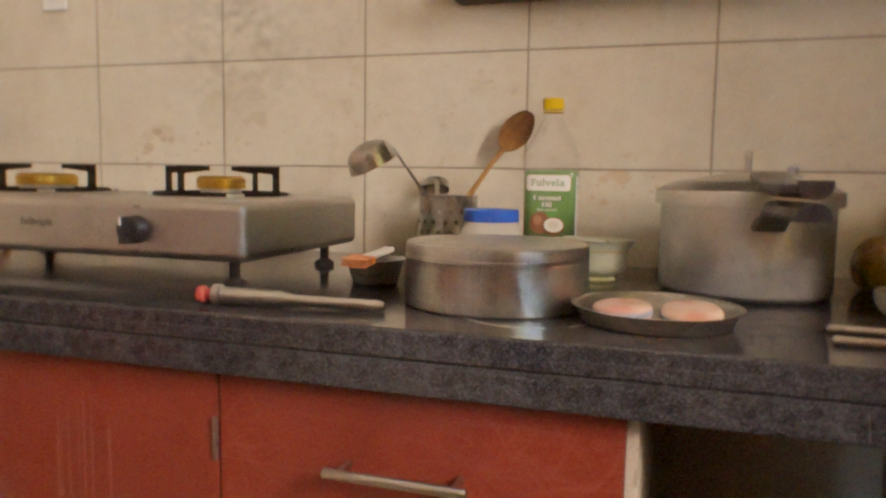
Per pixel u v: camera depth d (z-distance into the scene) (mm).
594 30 1213
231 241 896
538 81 1248
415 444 744
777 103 1138
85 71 1536
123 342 807
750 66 1145
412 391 706
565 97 1237
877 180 1105
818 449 1153
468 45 1280
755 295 867
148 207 930
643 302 761
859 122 1106
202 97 1454
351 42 1347
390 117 1336
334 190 1383
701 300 800
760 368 605
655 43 1185
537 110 1253
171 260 1216
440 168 1315
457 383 691
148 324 792
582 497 696
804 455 1160
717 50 1158
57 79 1560
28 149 1601
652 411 637
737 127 1159
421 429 741
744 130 1156
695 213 899
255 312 773
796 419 602
